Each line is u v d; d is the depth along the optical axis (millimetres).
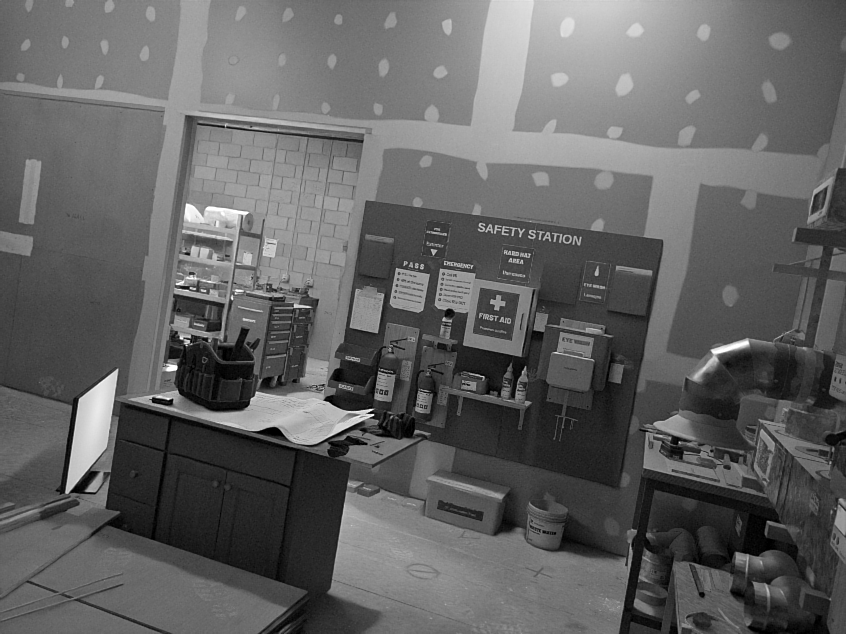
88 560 2584
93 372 5640
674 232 4227
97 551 2663
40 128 5800
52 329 5772
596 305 4364
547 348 4213
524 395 4360
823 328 3304
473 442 4621
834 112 3960
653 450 3455
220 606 2407
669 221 4236
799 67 4015
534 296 4350
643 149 4284
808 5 4001
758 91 4082
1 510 3182
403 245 4774
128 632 2175
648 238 4264
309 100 5013
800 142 4014
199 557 2743
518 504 4539
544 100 4476
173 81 5382
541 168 4483
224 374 3010
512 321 4374
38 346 5819
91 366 5646
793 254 4026
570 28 4422
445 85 4687
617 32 4332
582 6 4399
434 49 4711
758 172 4082
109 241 5585
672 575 2931
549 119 4466
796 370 1871
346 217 10419
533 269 4489
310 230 10622
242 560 2847
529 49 4506
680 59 4216
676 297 4226
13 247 5898
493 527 4310
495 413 4572
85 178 5657
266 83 5124
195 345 3102
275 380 7687
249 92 5170
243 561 2845
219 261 7392
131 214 5515
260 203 10888
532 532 4260
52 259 5768
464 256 4636
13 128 5891
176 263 5547
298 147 10671
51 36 5757
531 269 4490
